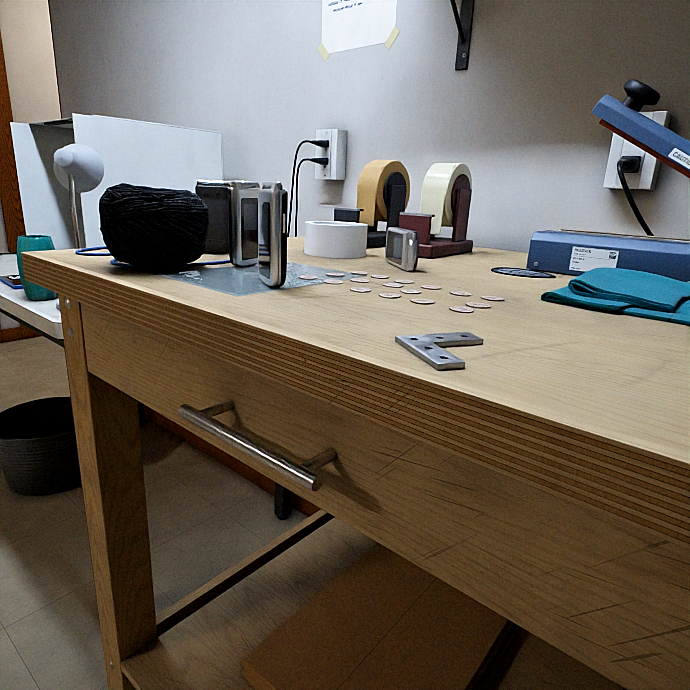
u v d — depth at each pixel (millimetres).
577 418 241
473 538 317
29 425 1782
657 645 255
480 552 316
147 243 542
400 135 1107
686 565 239
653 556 248
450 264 750
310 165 1297
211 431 417
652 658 258
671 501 211
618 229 864
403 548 359
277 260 500
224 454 1835
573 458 235
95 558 819
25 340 3147
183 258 570
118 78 1821
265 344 369
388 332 373
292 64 1270
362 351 326
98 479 738
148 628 872
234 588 1007
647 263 632
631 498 221
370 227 1002
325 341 344
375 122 1142
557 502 276
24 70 2862
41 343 3105
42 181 1431
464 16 960
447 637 869
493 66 947
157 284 507
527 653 893
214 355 416
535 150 928
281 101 1319
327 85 1211
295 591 1007
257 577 1038
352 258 766
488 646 855
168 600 1244
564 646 290
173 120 1651
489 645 857
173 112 1642
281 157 1360
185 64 1552
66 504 1591
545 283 621
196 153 1343
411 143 1093
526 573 297
